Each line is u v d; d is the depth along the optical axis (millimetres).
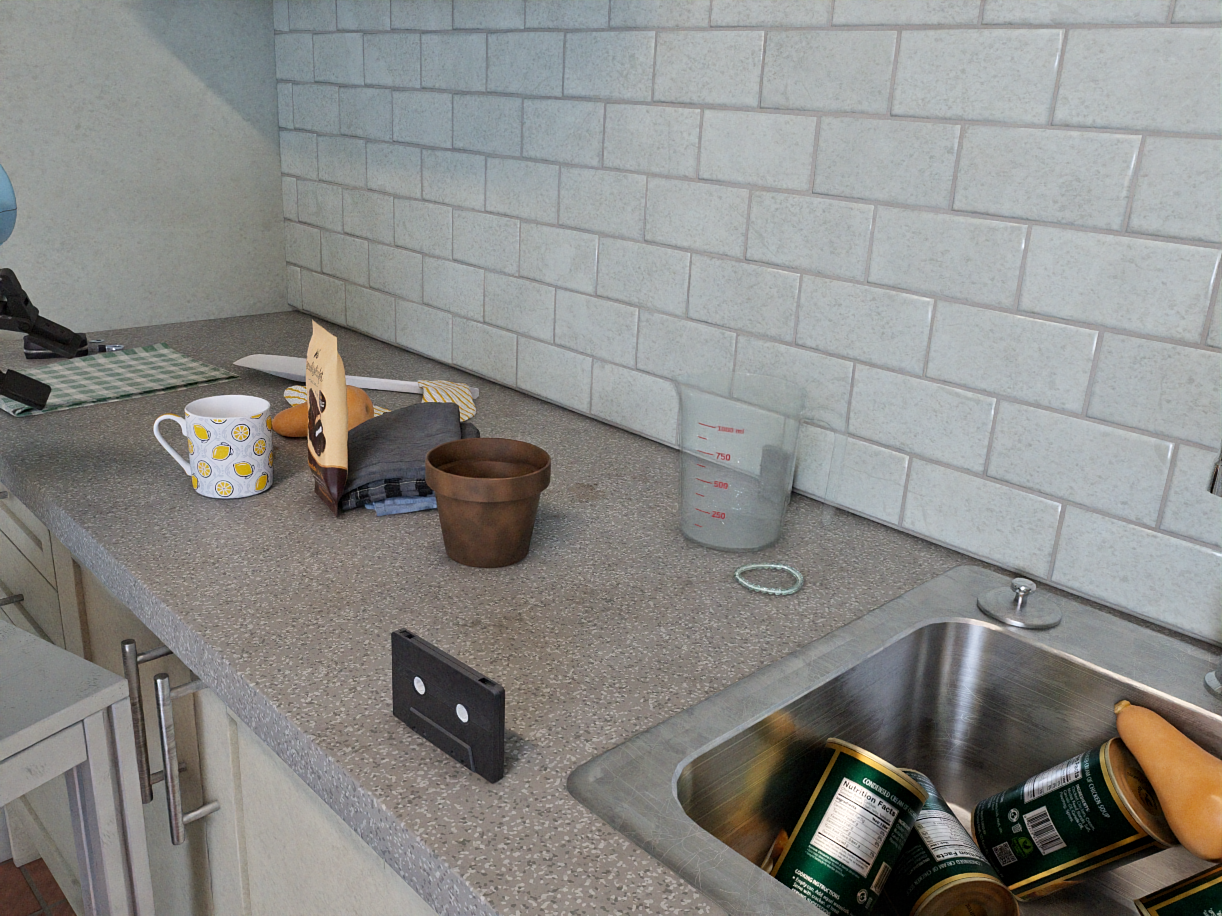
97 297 1647
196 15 1634
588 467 1158
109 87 1576
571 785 619
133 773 848
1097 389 858
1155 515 845
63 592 1183
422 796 607
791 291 1063
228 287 1792
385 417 1130
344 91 1600
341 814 641
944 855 718
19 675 819
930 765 885
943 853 720
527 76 1290
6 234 730
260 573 868
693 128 1116
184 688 872
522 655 765
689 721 689
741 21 1043
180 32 1624
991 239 899
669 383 1216
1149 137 794
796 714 733
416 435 1087
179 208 1697
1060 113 837
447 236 1478
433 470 872
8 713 771
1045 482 906
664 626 818
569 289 1313
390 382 1415
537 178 1314
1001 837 771
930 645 854
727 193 1099
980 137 888
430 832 578
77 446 1136
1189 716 744
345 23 1561
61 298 1611
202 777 949
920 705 867
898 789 710
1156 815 726
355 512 1002
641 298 1221
